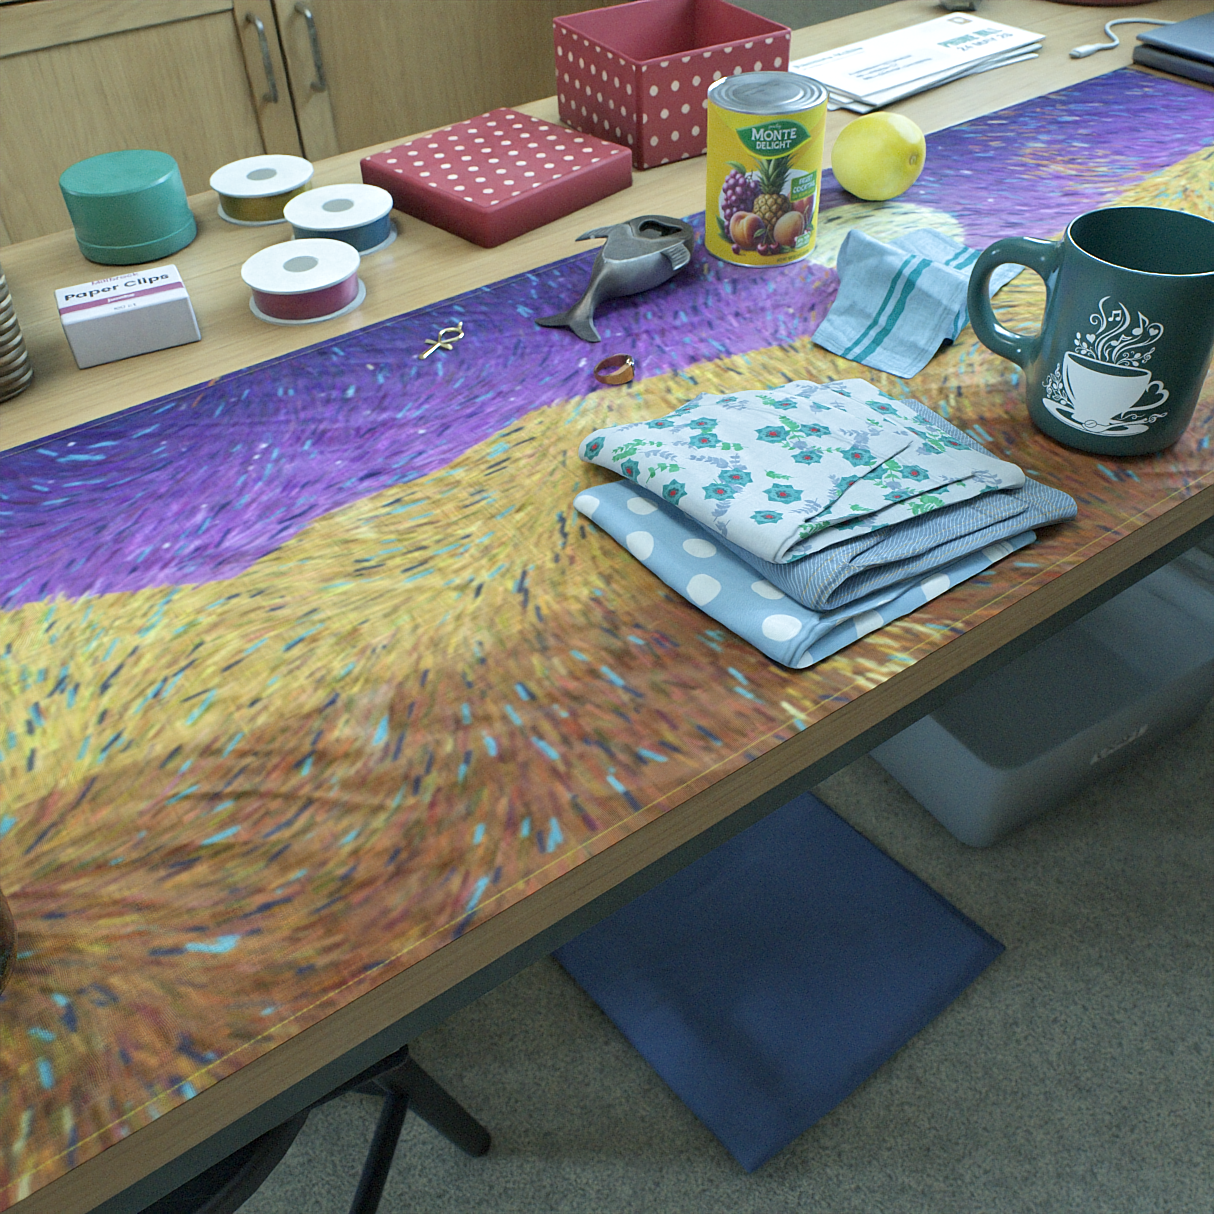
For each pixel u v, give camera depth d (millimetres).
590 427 647
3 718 497
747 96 737
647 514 567
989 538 540
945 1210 1044
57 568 571
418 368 701
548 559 563
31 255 842
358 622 534
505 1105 1130
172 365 717
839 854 1322
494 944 430
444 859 434
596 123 947
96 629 537
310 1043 395
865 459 568
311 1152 1103
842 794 1397
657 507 573
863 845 1331
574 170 850
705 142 928
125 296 718
